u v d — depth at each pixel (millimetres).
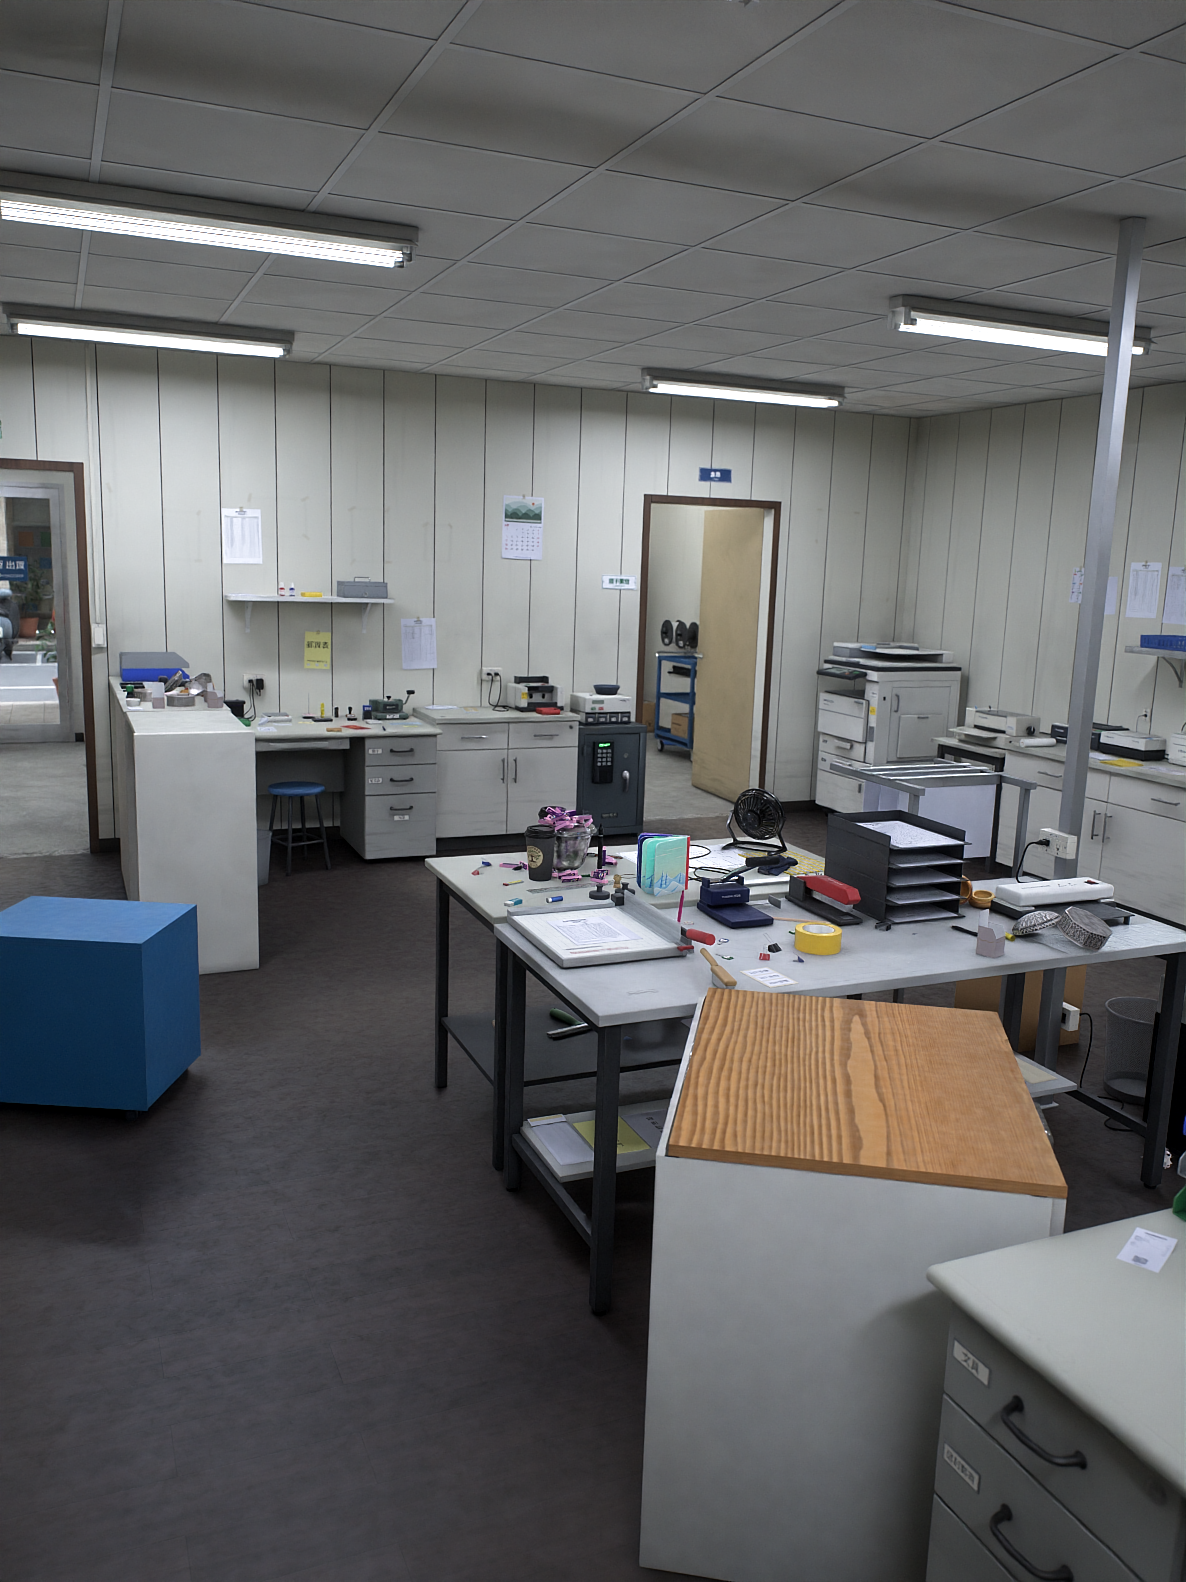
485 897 3511
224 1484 2299
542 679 7676
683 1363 2058
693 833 7906
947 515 8288
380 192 3552
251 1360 2652
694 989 2844
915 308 4665
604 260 4277
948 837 3525
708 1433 2073
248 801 4965
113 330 5691
